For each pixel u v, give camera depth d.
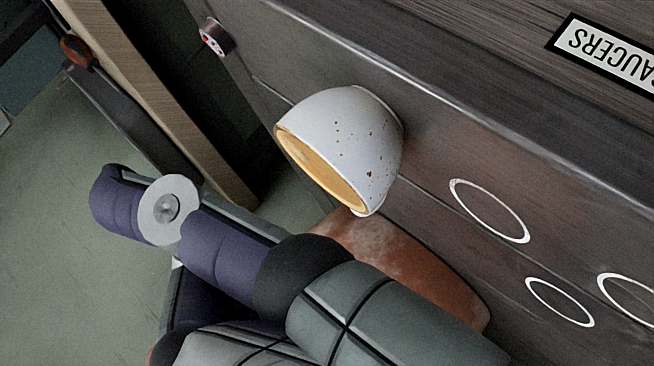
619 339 0.353
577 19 0.312
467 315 0.502
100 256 0.866
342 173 0.294
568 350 0.460
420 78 0.282
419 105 0.294
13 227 0.931
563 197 0.260
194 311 0.119
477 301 0.510
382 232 0.510
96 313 0.809
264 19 0.357
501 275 0.419
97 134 1.013
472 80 0.275
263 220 0.127
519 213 0.309
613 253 0.267
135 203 0.134
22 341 0.798
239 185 0.814
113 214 0.136
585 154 0.242
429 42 0.293
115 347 0.772
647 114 0.274
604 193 0.234
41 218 0.930
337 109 0.306
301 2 0.327
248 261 0.119
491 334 0.626
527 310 0.449
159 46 0.652
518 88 0.267
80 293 0.833
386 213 0.512
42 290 0.847
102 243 0.879
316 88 0.386
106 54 0.574
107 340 0.780
